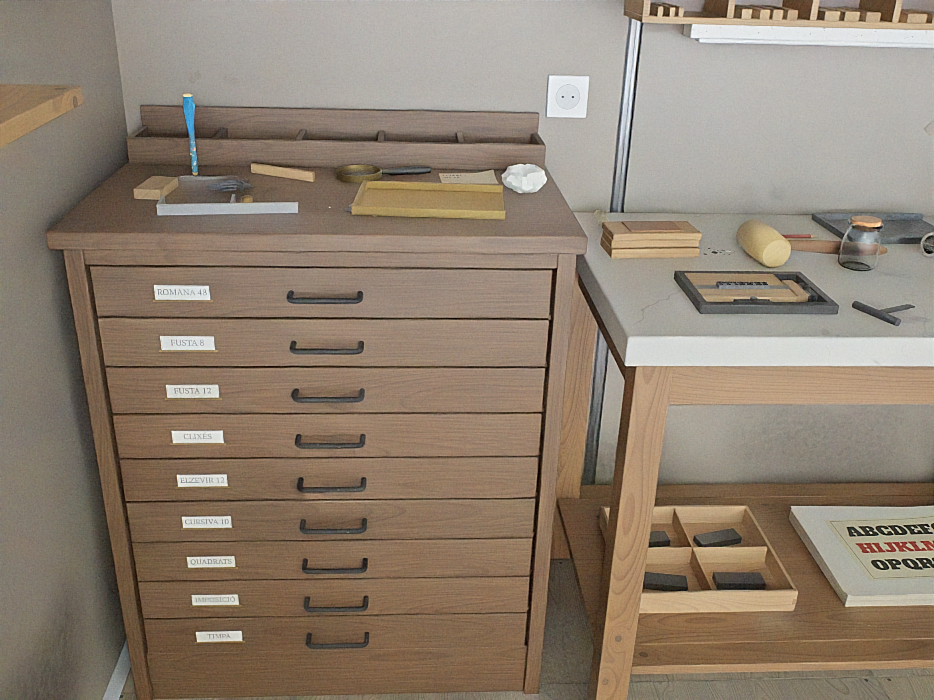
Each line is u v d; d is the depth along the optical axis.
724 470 2.284
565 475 2.137
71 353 1.542
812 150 1.949
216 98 1.833
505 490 1.628
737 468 2.283
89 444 1.631
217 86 1.823
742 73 1.872
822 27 1.689
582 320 1.971
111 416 1.536
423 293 1.460
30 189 1.371
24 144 1.349
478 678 1.824
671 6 1.711
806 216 1.975
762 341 1.372
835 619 1.804
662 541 1.988
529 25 1.808
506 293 1.468
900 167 1.976
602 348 2.125
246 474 1.583
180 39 1.782
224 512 1.613
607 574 1.601
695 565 1.905
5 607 1.289
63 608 1.508
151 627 1.712
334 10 1.776
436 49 1.817
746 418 2.223
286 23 1.781
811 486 2.241
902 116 1.929
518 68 1.842
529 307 1.480
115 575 1.780
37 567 1.401
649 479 1.495
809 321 1.431
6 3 1.287
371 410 1.544
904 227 1.915
